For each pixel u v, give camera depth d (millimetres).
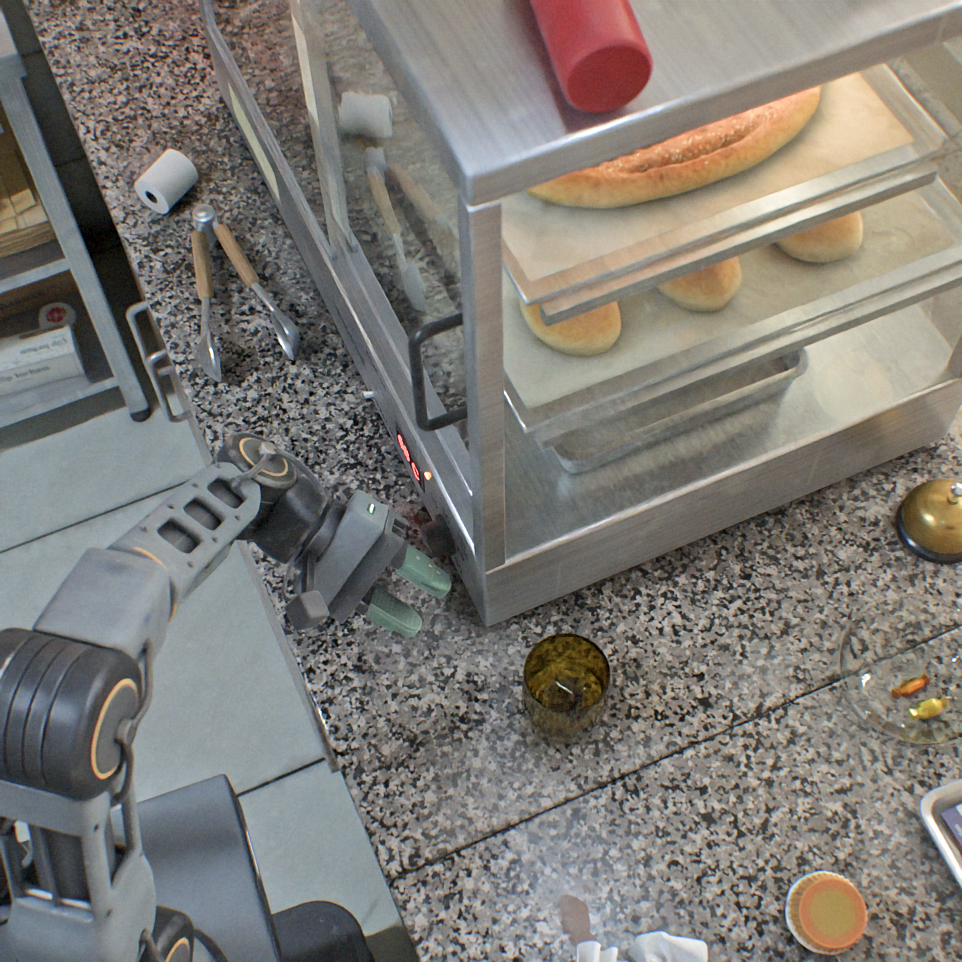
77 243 2216
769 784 1270
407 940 2140
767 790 1267
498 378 1003
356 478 1445
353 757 1291
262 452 1191
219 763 2291
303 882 2189
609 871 1233
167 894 1324
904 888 1220
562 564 1297
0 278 2213
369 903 2170
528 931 1208
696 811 1259
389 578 1385
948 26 895
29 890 1004
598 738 1296
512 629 1354
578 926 1208
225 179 1661
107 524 2526
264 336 1541
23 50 2462
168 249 1607
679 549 1395
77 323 2570
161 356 1765
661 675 1326
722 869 1232
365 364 1435
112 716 898
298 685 2062
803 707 1307
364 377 1473
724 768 1278
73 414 2649
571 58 804
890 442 1389
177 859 1341
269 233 1616
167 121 1711
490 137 834
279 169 1500
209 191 1651
